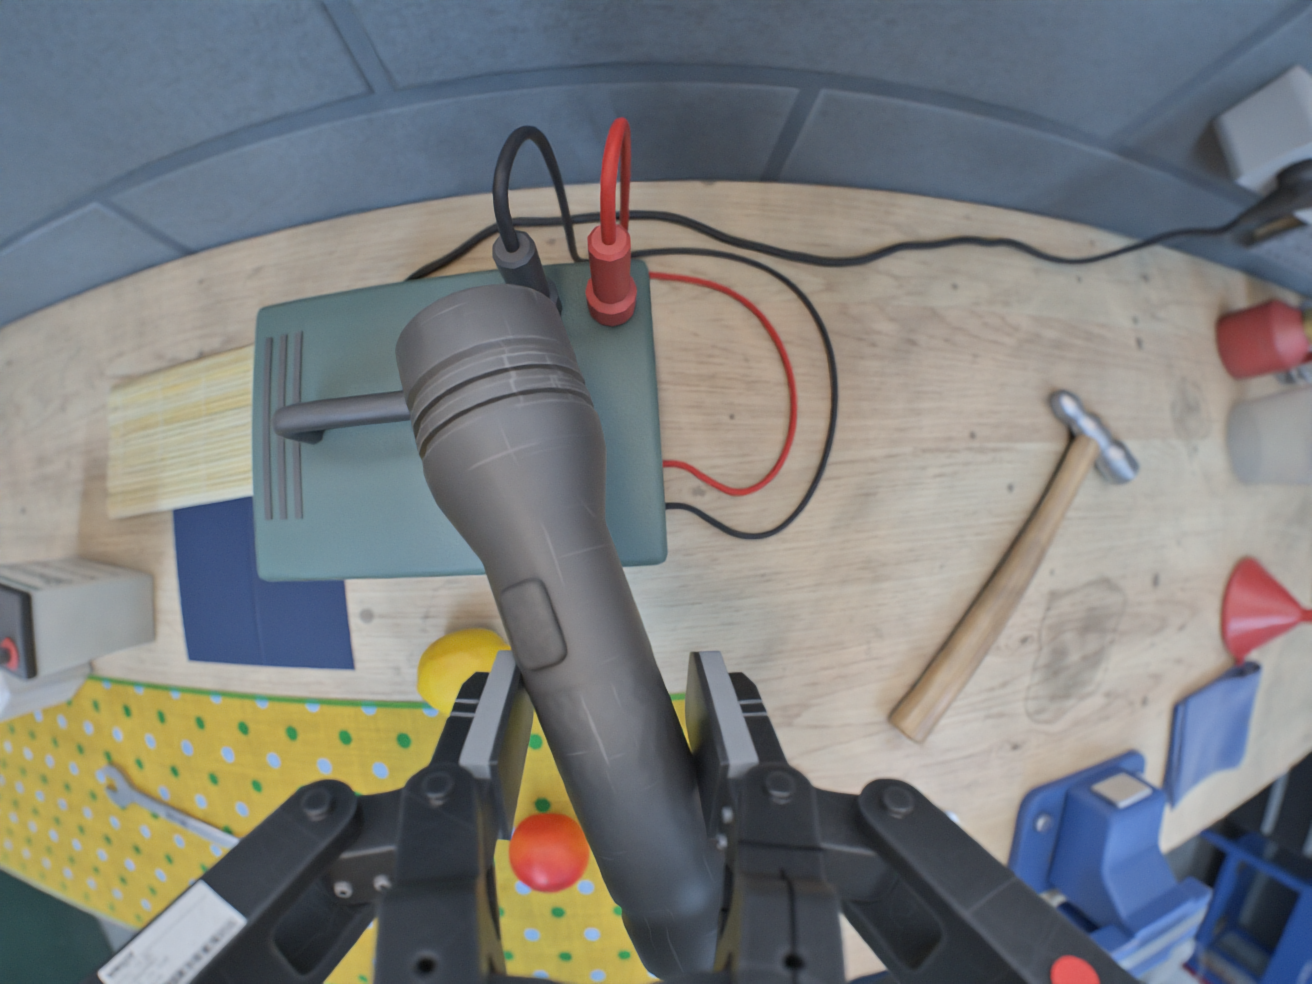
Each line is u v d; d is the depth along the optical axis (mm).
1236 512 340
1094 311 336
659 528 207
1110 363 336
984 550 330
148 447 309
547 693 94
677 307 327
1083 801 295
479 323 99
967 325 332
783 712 325
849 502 328
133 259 301
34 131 144
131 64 140
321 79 196
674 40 204
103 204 228
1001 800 328
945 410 331
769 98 248
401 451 204
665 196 328
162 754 311
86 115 154
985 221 334
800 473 327
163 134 193
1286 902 871
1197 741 324
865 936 61
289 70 183
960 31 177
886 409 330
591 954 317
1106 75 176
